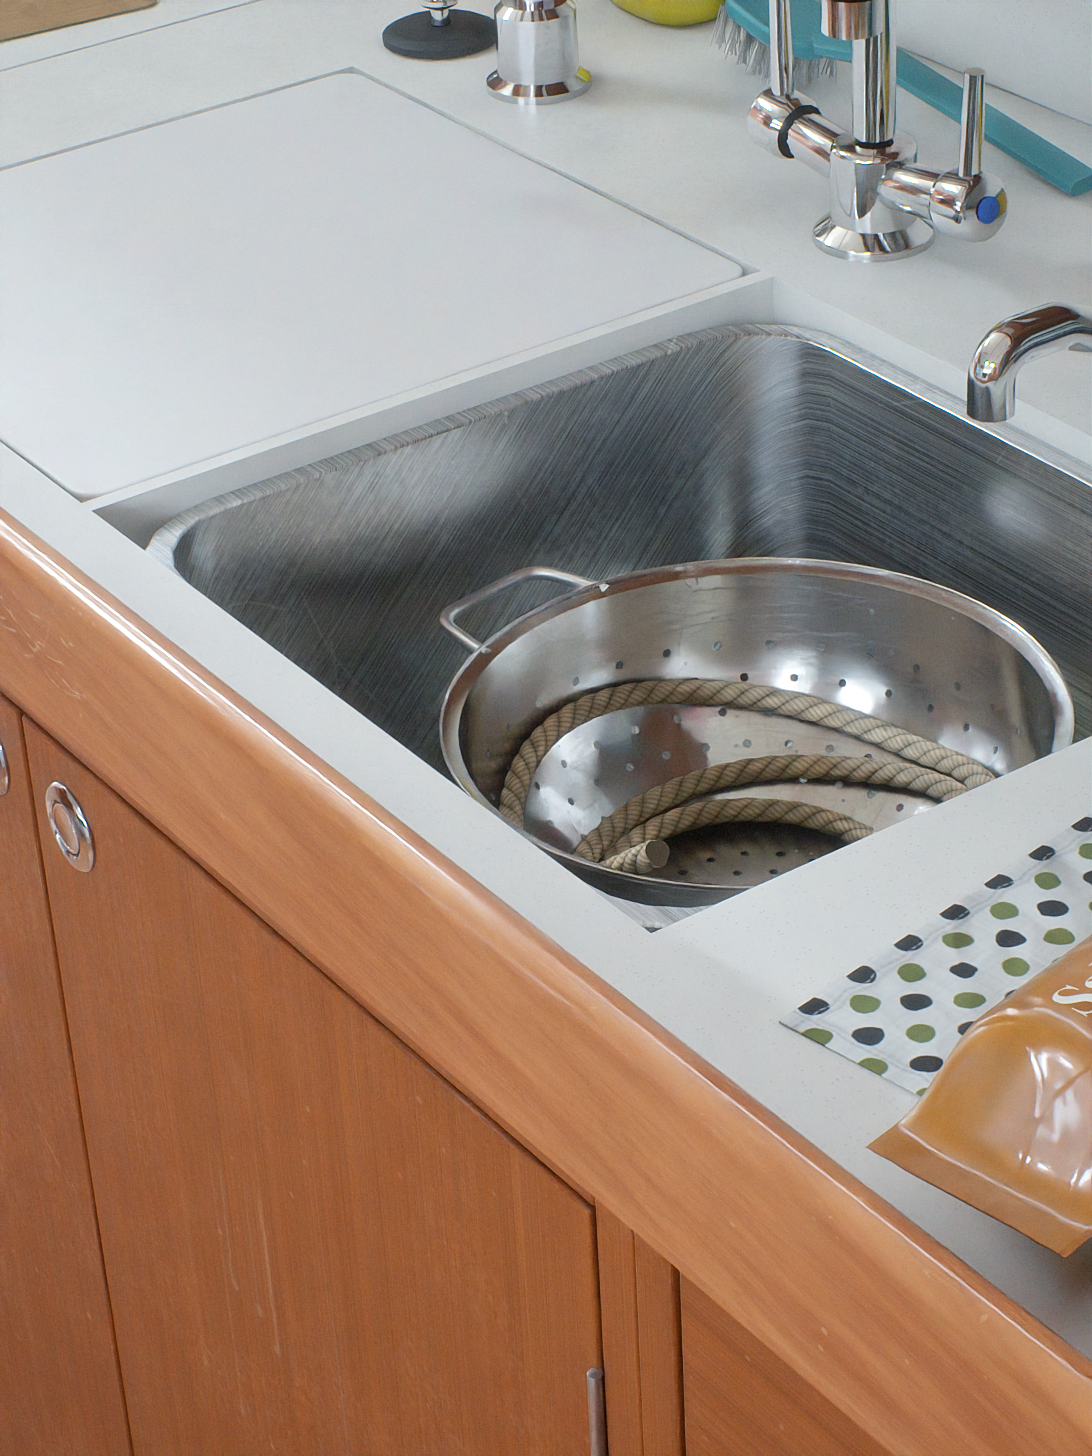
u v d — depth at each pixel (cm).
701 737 140.6
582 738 138.9
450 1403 118.4
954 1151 90.2
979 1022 90.6
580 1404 109.4
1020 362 122.9
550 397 140.5
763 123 150.9
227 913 120.1
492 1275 111.7
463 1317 114.9
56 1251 150.1
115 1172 139.8
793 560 139.5
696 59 169.1
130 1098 135.2
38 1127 146.2
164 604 124.4
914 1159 90.1
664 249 149.4
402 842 104.4
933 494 139.8
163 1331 141.6
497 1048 102.0
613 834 136.6
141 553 127.8
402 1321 119.5
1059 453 133.7
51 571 120.4
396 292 146.9
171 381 140.4
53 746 129.0
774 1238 91.6
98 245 152.9
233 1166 128.2
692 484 146.7
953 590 136.5
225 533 133.6
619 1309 104.6
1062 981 90.5
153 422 137.3
